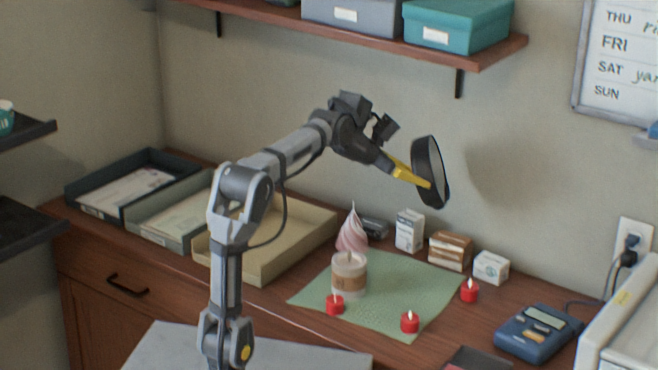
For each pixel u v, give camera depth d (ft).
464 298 6.489
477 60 5.661
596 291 6.540
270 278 6.677
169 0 8.056
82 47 7.615
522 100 6.343
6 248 6.454
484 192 6.806
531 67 6.213
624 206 6.173
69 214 7.546
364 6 6.050
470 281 6.481
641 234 6.154
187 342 5.922
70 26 7.454
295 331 6.255
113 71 7.967
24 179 7.502
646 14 5.591
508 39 6.041
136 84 8.233
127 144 8.348
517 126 6.440
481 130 6.628
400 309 6.389
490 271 6.672
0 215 6.972
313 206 7.357
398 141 7.112
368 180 7.436
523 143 6.461
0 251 6.417
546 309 6.277
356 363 5.752
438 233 6.932
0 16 6.895
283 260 6.763
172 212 7.557
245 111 7.990
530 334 5.894
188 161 8.072
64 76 7.545
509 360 5.900
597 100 5.979
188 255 6.997
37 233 6.646
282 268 6.781
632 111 5.865
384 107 7.074
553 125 6.271
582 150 6.209
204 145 8.467
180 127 8.576
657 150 5.622
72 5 7.412
